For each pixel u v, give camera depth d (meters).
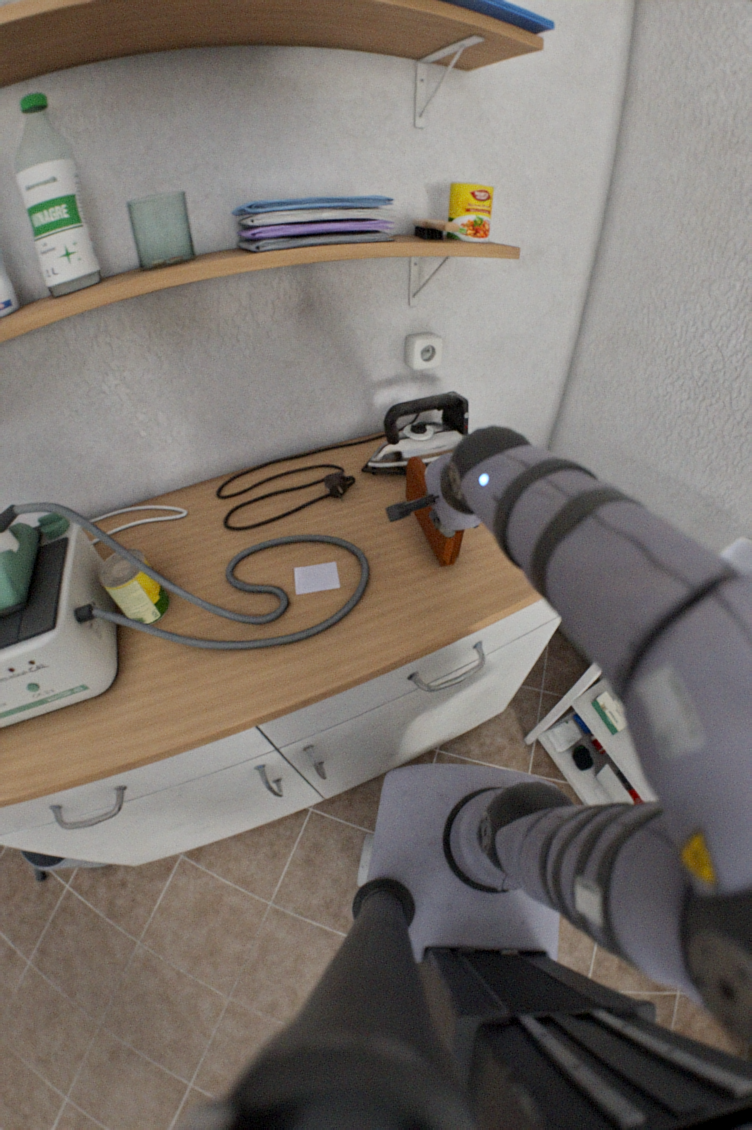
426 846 0.494
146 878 0.859
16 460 0.563
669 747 0.103
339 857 0.975
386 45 0.348
